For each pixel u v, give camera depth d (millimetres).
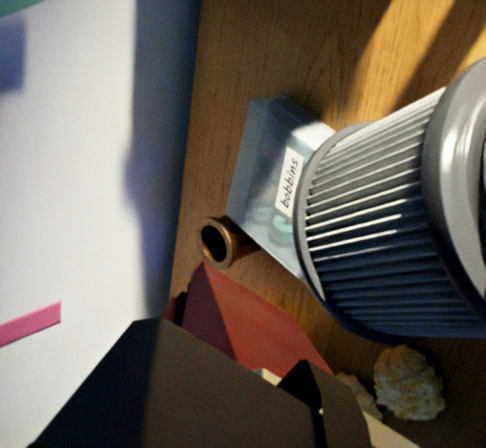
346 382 665
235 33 655
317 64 602
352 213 446
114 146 717
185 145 774
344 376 674
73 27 631
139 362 58
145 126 729
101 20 644
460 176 381
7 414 802
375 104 575
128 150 730
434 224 380
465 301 388
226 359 63
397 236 417
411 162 405
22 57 615
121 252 791
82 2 625
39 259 727
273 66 635
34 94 638
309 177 482
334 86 597
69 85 654
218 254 709
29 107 641
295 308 702
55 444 61
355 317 481
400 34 543
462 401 599
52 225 716
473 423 598
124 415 53
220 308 120
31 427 835
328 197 467
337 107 601
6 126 636
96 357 846
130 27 665
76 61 648
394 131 433
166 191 789
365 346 654
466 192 380
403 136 423
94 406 58
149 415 53
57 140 674
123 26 660
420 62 538
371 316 469
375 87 570
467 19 506
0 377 770
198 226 700
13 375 780
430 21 525
